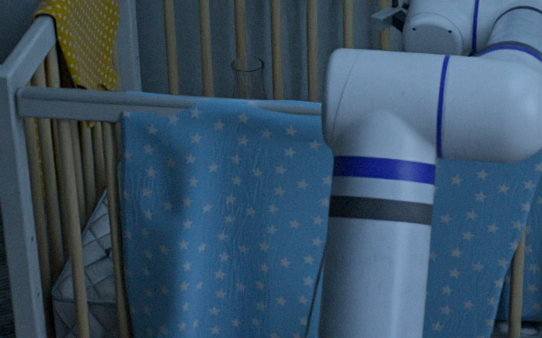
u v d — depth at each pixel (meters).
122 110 2.596
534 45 2.208
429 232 1.989
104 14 3.099
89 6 3.007
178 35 3.408
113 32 3.133
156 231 2.663
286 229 2.645
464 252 2.618
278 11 3.281
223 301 2.747
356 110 1.969
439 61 1.986
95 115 2.608
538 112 1.949
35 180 2.808
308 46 3.306
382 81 1.970
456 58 1.995
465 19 2.521
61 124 2.630
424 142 1.970
